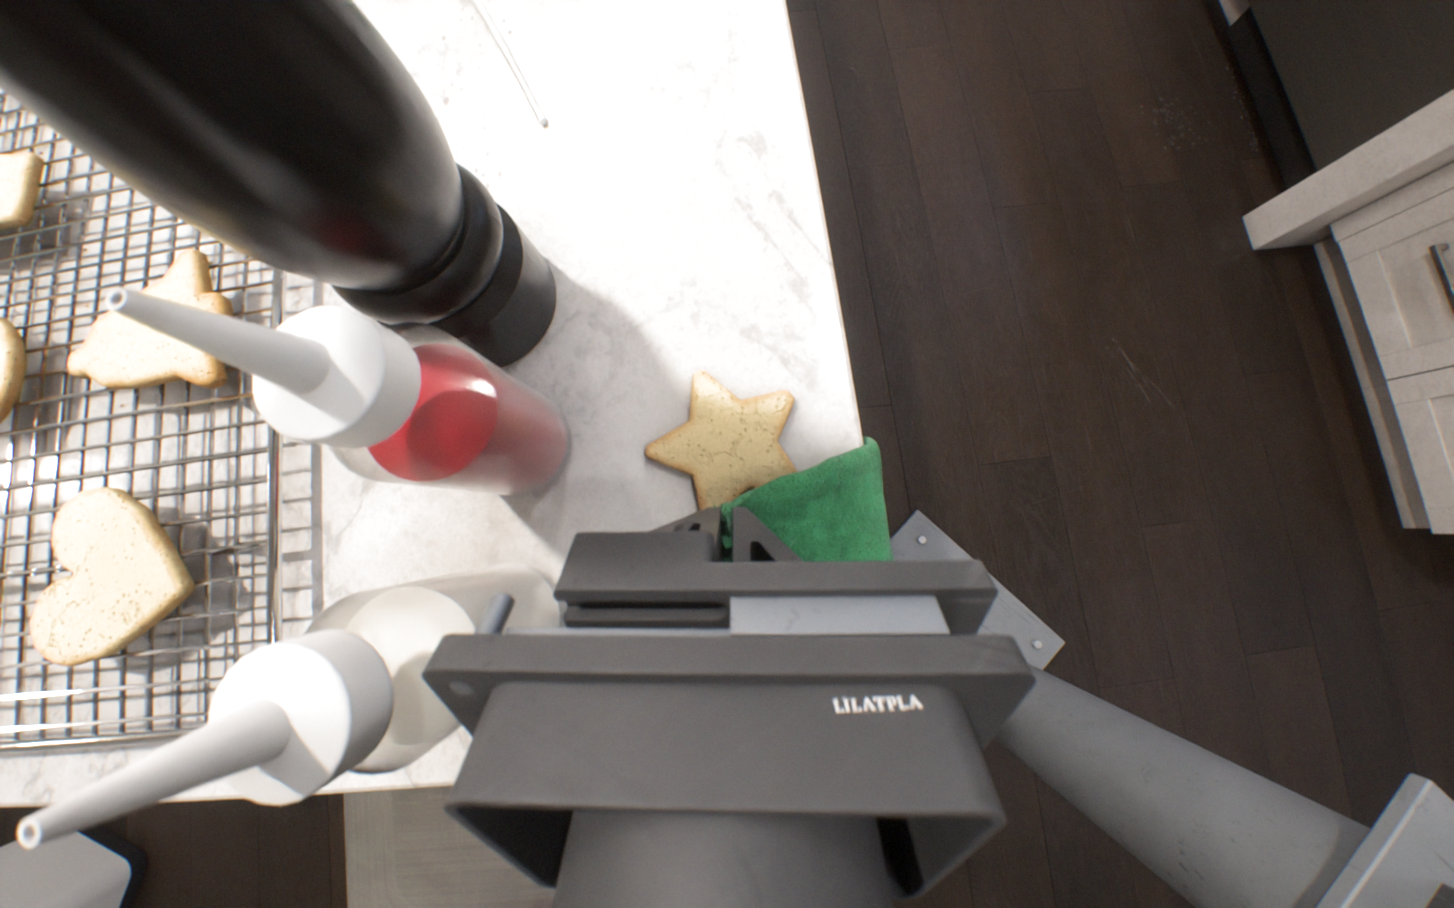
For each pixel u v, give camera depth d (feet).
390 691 0.317
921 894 0.305
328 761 0.275
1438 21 2.654
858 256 3.867
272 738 0.261
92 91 0.230
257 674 0.281
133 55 0.225
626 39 0.739
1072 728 1.699
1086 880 3.112
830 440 0.629
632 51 0.732
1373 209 3.136
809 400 0.638
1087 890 3.102
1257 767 3.172
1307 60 3.368
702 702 0.246
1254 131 3.920
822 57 4.175
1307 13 3.312
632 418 0.644
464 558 0.623
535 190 0.703
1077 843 3.151
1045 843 3.161
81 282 0.712
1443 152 2.620
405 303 0.481
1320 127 3.363
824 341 0.650
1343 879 0.849
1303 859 0.966
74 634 0.546
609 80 0.726
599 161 0.706
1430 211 2.845
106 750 0.601
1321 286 3.686
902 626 0.273
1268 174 3.853
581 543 0.330
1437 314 2.893
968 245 3.848
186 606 0.627
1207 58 4.047
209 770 0.230
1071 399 3.623
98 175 0.743
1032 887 3.120
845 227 3.911
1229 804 1.157
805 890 0.194
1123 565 3.421
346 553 0.630
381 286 0.449
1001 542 3.481
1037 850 3.155
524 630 0.302
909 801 0.204
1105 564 3.428
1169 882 1.258
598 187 0.699
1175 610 3.358
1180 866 1.193
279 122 0.282
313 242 0.353
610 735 0.234
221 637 0.619
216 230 0.329
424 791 1.390
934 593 0.287
